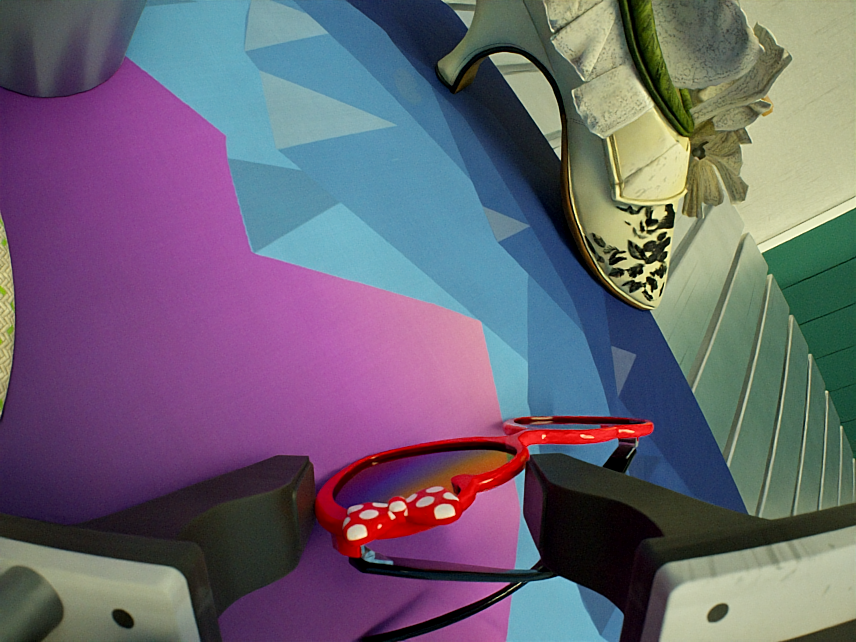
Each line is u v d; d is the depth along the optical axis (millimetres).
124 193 135
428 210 207
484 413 184
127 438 114
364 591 133
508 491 177
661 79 183
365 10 239
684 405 273
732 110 198
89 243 124
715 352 329
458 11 299
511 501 176
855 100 776
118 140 139
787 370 428
